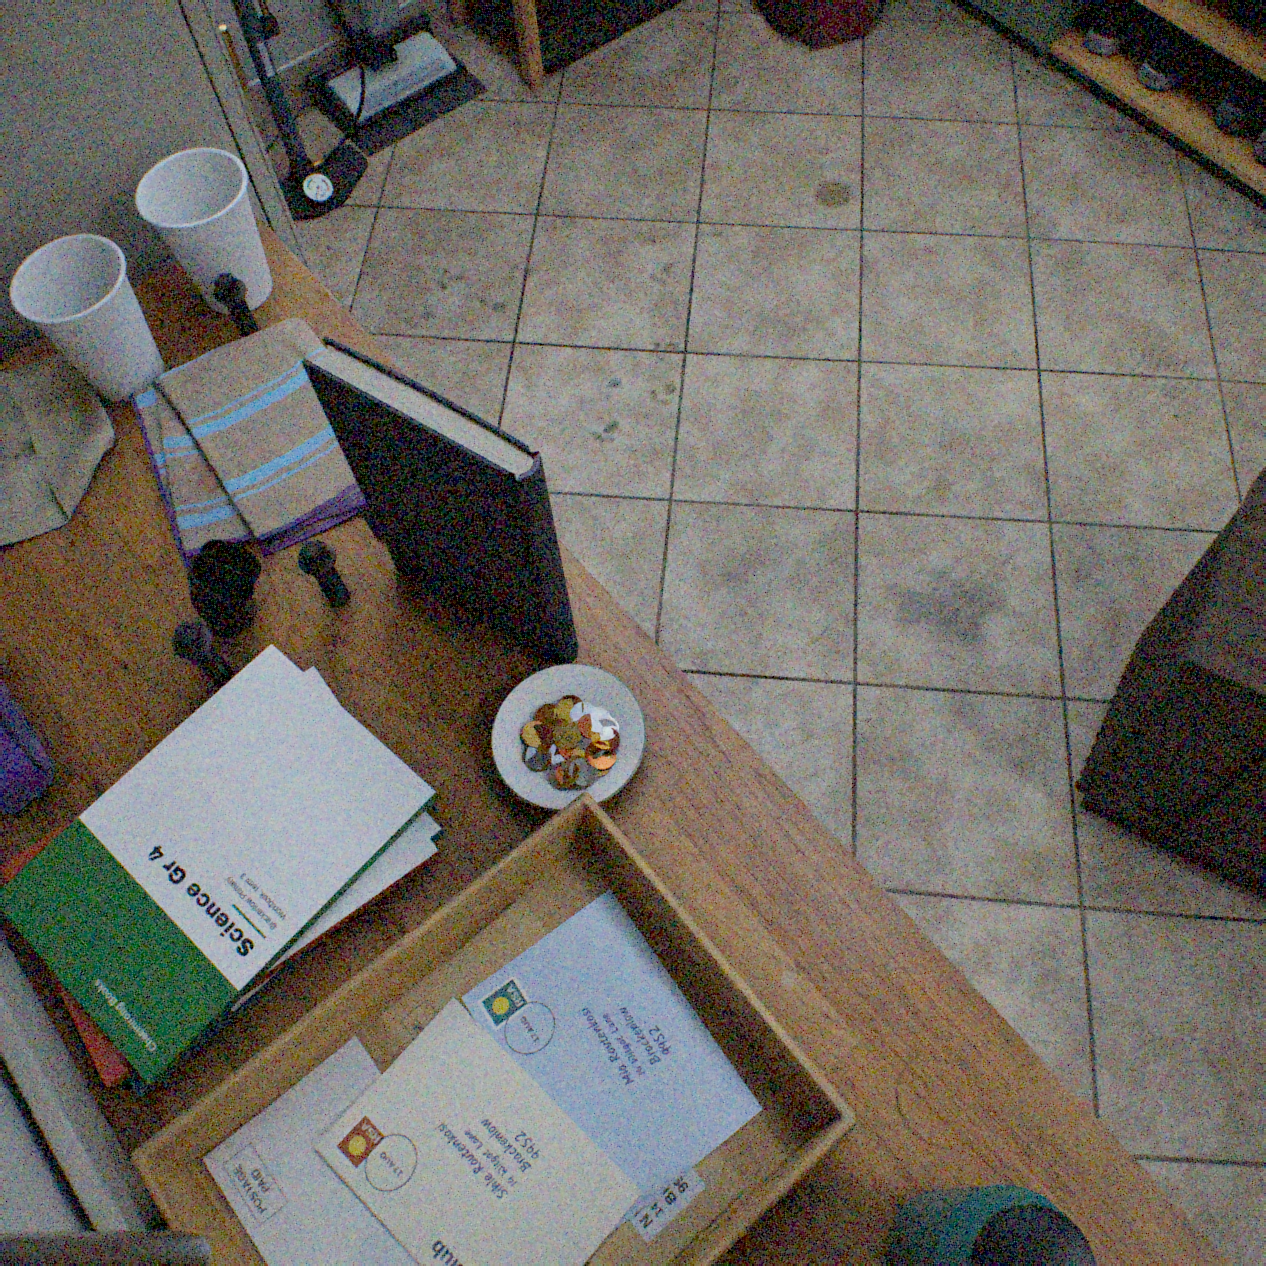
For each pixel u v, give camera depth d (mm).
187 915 711
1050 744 1717
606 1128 665
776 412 2011
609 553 1887
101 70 874
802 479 1946
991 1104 677
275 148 2343
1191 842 1542
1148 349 2056
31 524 872
